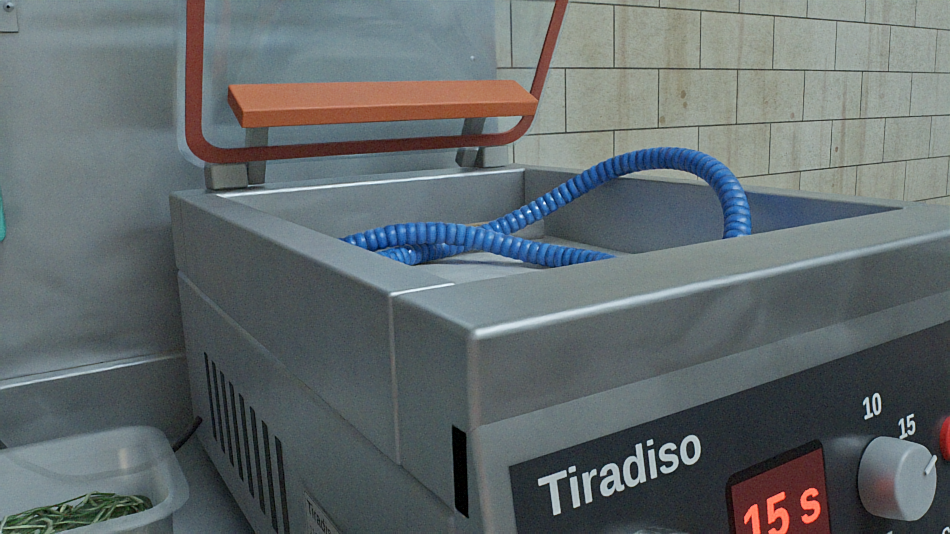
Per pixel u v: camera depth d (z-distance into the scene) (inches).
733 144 42.09
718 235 21.49
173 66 26.51
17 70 24.03
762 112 42.95
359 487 12.38
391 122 31.19
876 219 15.13
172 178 27.11
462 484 9.19
